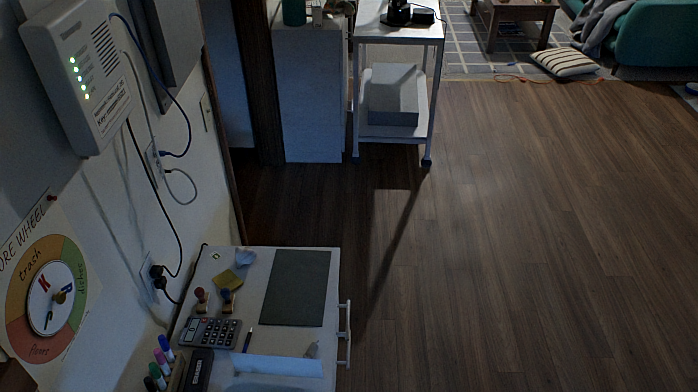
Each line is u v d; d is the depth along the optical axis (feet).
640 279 7.705
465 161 10.108
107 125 2.819
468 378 6.438
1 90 2.264
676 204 9.062
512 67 13.373
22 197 2.413
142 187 3.728
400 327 7.043
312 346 3.953
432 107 9.017
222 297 4.224
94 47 2.674
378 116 9.704
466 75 13.058
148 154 3.787
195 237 4.930
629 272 7.815
